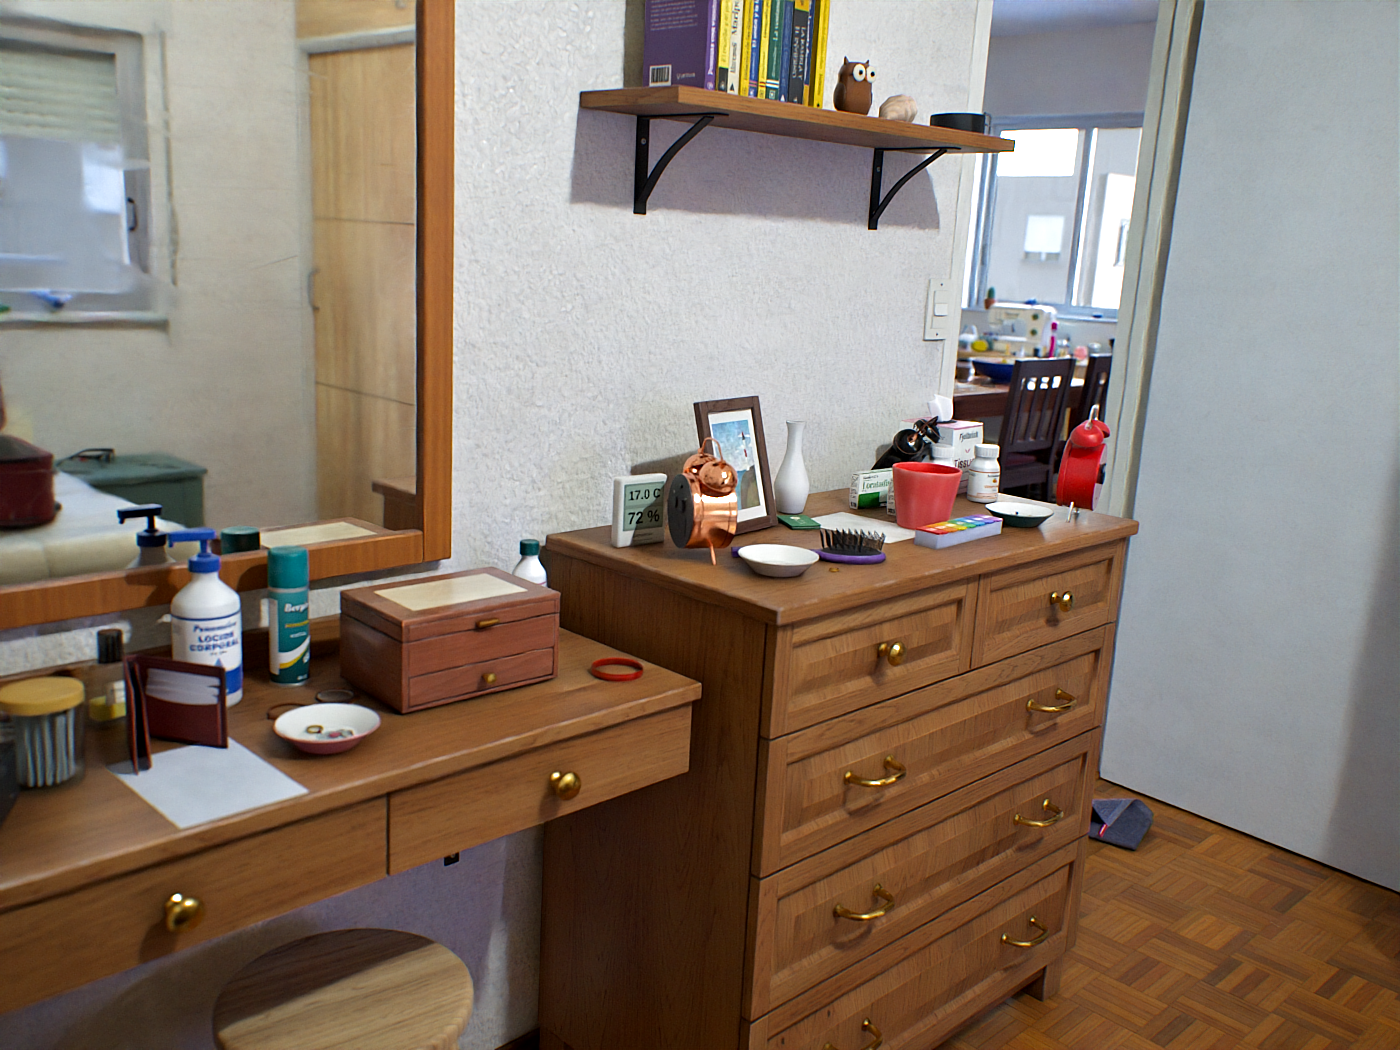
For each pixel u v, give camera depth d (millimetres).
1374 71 2697
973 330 8322
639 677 1635
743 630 1616
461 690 1515
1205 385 3033
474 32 1652
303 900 1287
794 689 1633
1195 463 3071
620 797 1833
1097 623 2175
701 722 1692
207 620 1427
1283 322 2884
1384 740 2823
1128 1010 2348
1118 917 2672
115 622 1475
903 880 1898
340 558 1635
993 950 2139
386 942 1615
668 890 1781
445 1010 1482
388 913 1829
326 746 1336
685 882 1754
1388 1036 2323
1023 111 7892
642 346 1958
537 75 1731
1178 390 3084
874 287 2326
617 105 1734
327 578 1654
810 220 2170
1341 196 2768
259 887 1249
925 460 2323
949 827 1971
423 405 1681
